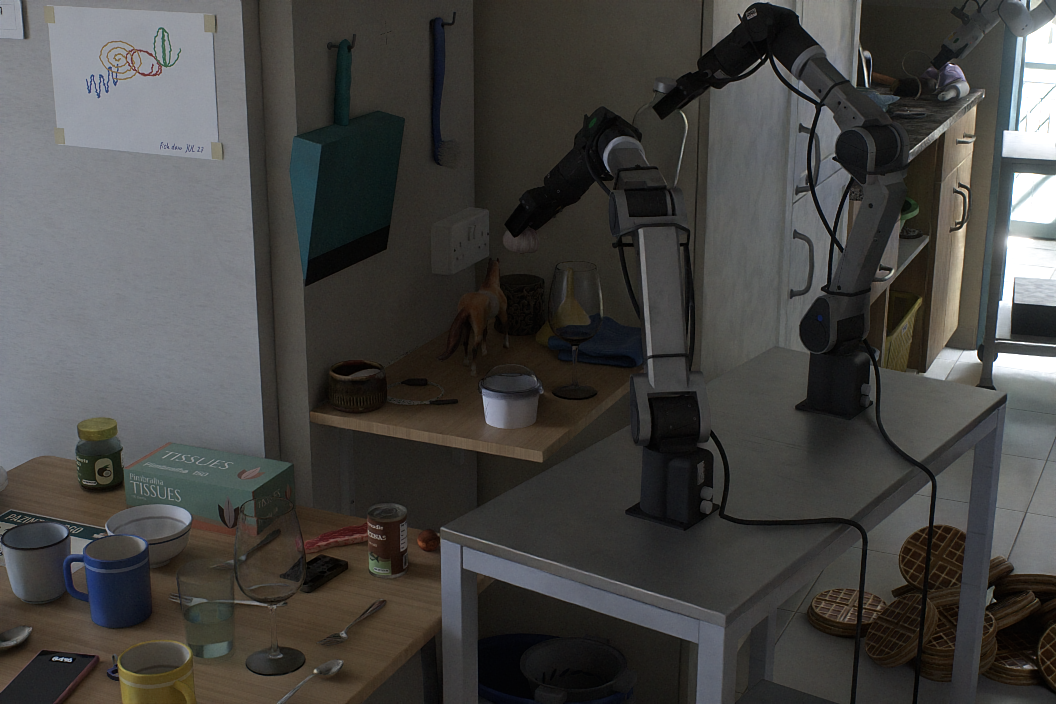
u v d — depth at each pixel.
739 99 2.845
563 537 1.975
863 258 2.294
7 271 2.558
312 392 2.437
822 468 2.189
